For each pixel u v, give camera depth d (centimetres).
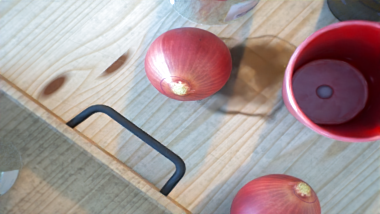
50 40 54.5
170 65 47.5
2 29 54.3
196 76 47.4
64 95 54.1
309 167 54.5
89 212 52.5
